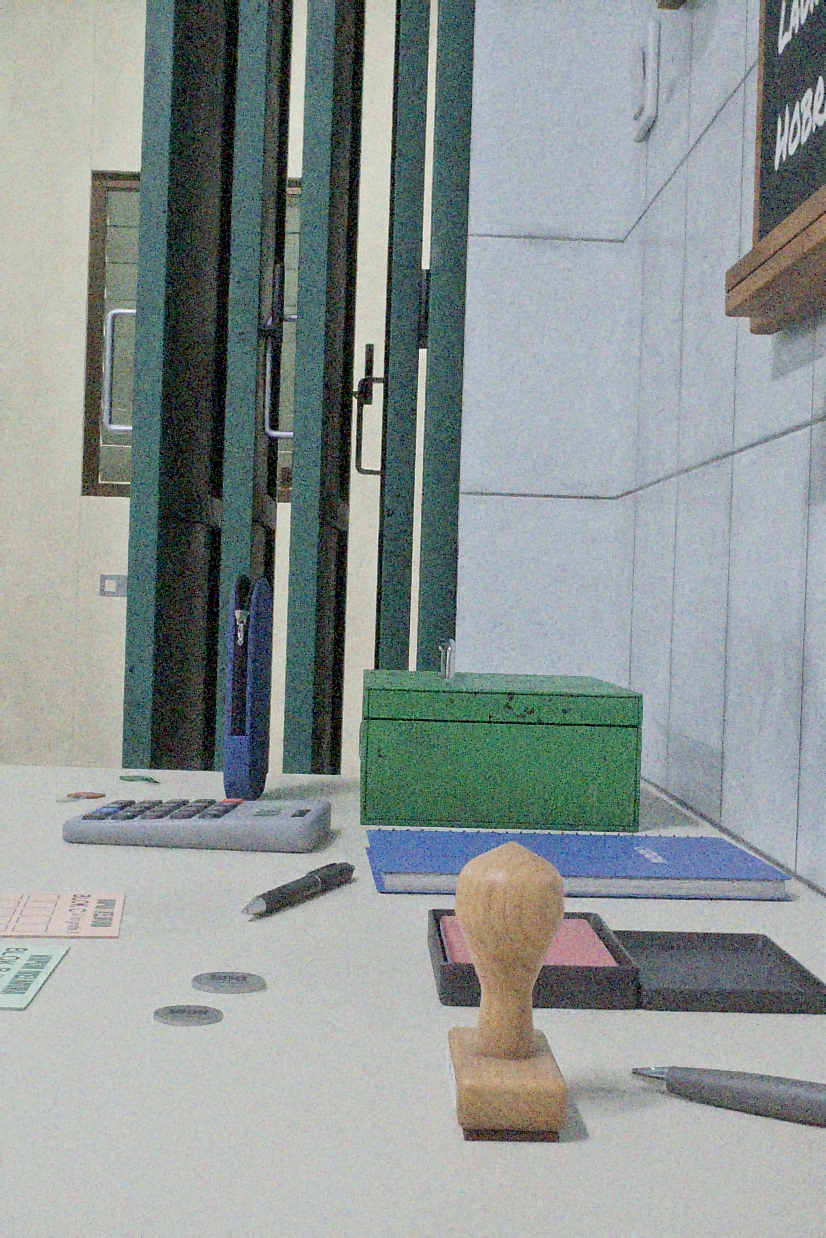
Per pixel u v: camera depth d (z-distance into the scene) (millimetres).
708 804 1191
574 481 1677
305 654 1755
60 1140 455
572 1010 621
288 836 977
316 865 937
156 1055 542
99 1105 488
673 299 1390
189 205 1960
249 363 1751
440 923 720
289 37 2231
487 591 1676
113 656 4768
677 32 1407
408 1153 455
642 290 1548
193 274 2007
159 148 1747
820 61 877
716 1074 506
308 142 1748
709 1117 495
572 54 1671
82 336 4753
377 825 1110
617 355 1677
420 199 1750
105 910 779
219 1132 467
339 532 2240
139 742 1755
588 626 1680
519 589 1677
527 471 1676
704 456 1244
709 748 1194
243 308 1750
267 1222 401
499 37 1669
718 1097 503
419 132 1749
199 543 2130
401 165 1749
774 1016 621
